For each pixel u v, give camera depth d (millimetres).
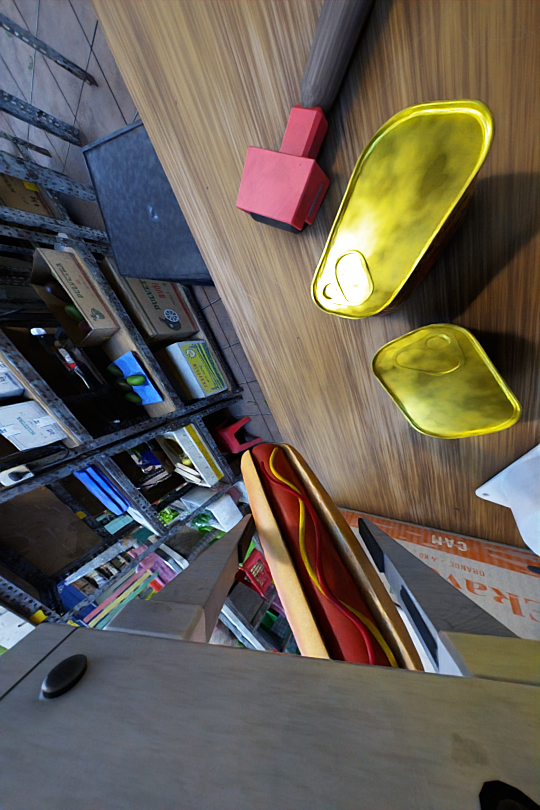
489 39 115
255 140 186
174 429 1186
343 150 163
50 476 765
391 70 135
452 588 69
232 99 180
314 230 198
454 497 267
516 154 128
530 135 123
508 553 253
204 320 1317
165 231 677
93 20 809
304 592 94
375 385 244
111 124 979
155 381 1043
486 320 171
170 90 198
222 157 205
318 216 191
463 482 251
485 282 161
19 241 1429
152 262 771
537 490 171
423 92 133
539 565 235
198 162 217
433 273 173
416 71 131
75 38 871
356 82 144
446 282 172
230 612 1450
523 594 215
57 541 999
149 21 180
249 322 286
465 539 281
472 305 171
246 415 1603
